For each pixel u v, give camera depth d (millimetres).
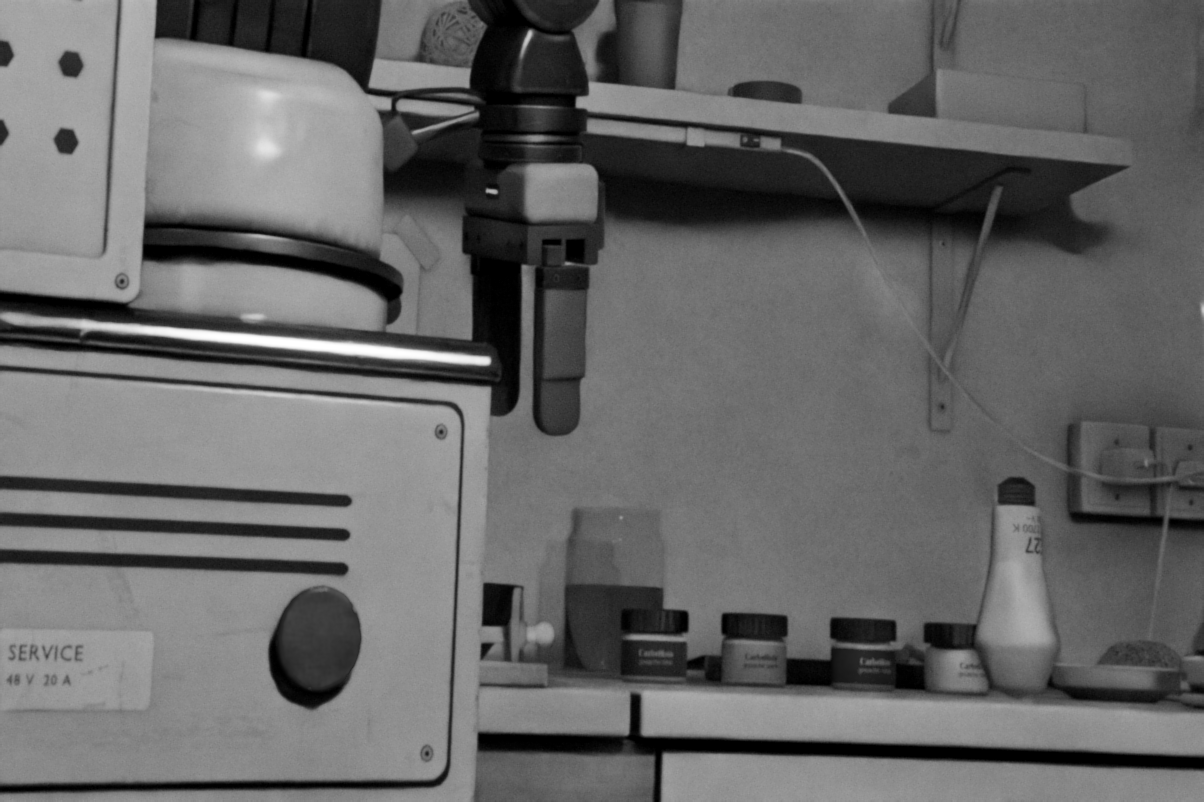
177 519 768
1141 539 2017
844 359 1961
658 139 1711
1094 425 1986
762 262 1952
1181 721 1242
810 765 1193
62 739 743
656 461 1899
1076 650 1984
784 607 1913
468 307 1872
